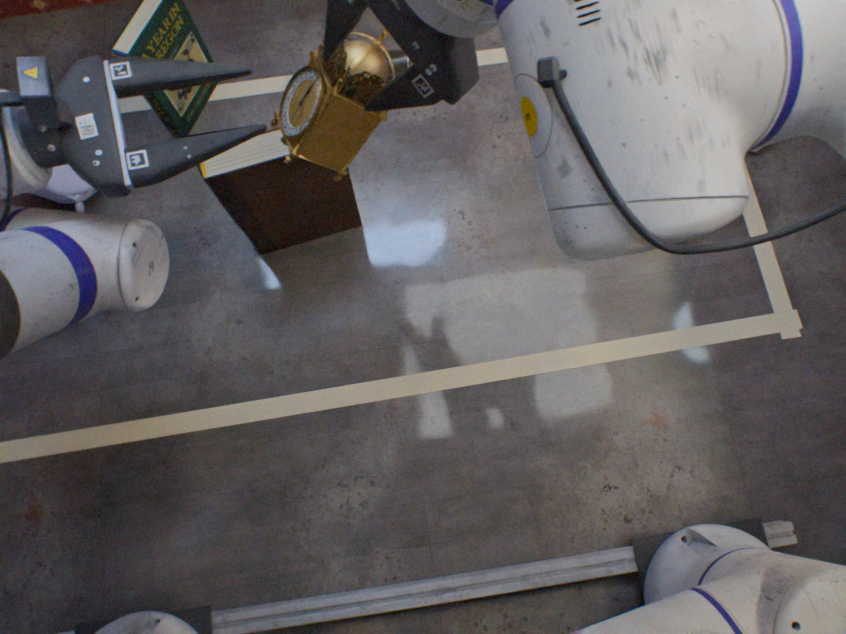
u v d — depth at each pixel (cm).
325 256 96.1
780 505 84.7
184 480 86.6
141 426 88.9
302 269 95.5
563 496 85.5
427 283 94.6
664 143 25.5
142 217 98.4
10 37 109.1
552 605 81.5
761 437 87.4
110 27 109.4
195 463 87.3
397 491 85.9
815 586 52.6
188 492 86.2
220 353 91.9
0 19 110.3
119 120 55.4
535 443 87.6
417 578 82.6
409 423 88.6
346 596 79.3
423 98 49.5
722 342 91.5
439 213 98.0
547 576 80.2
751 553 66.2
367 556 83.5
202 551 83.9
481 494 85.7
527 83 28.4
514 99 103.9
